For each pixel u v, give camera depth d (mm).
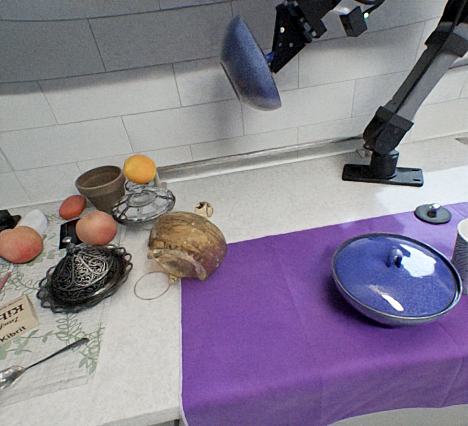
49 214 868
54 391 487
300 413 504
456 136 973
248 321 541
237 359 491
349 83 852
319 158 959
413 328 502
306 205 782
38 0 672
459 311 518
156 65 762
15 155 837
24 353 542
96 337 549
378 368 463
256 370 473
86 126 819
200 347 513
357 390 488
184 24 722
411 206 737
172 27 722
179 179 942
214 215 789
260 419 500
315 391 468
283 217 754
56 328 573
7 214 854
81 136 831
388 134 746
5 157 838
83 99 781
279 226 729
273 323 533
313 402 486
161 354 512
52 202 918
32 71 735
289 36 598
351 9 586
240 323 540
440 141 961
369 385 483
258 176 915
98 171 841
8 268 713
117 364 507
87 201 903
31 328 577
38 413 467
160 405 452
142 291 619
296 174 901
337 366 464
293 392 463
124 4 687
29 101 769
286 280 600
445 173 827
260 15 733
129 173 690
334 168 905
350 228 698
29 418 464
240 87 588
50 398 480
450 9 672
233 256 667
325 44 788
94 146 851
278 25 605
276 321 535
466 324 500
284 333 517
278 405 480
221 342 516
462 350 471
